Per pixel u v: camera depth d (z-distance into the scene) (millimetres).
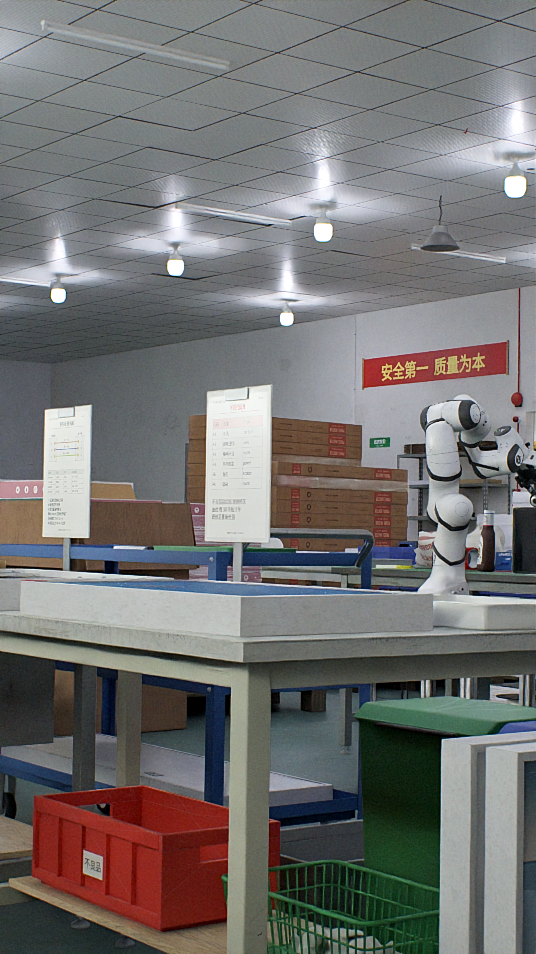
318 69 9402
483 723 2909
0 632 2667
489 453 5720
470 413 5353
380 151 11396
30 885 3230
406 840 3042
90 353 24826
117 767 3490
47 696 3622
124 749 3468
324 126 10718
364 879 3289
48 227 14484
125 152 11548
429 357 18727
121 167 12028
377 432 19483
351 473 15461
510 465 5664
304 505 14955
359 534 4020
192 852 2896
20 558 7148
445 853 1999
